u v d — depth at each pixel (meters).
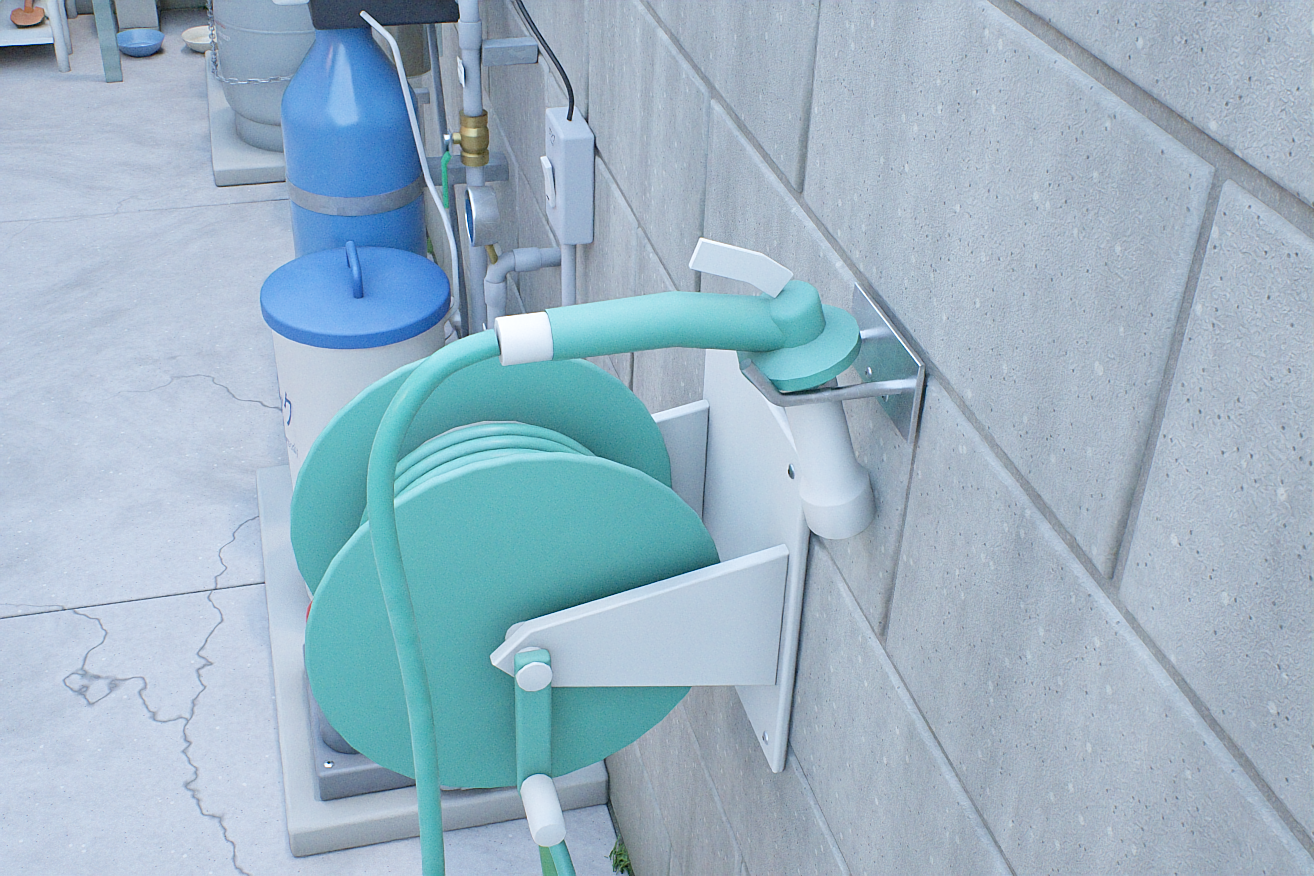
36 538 2.296
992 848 0.814
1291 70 0.506
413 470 1.076
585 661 1.049
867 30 0.843
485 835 1.846
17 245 3.073
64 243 3.086
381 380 1.086
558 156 1.543
